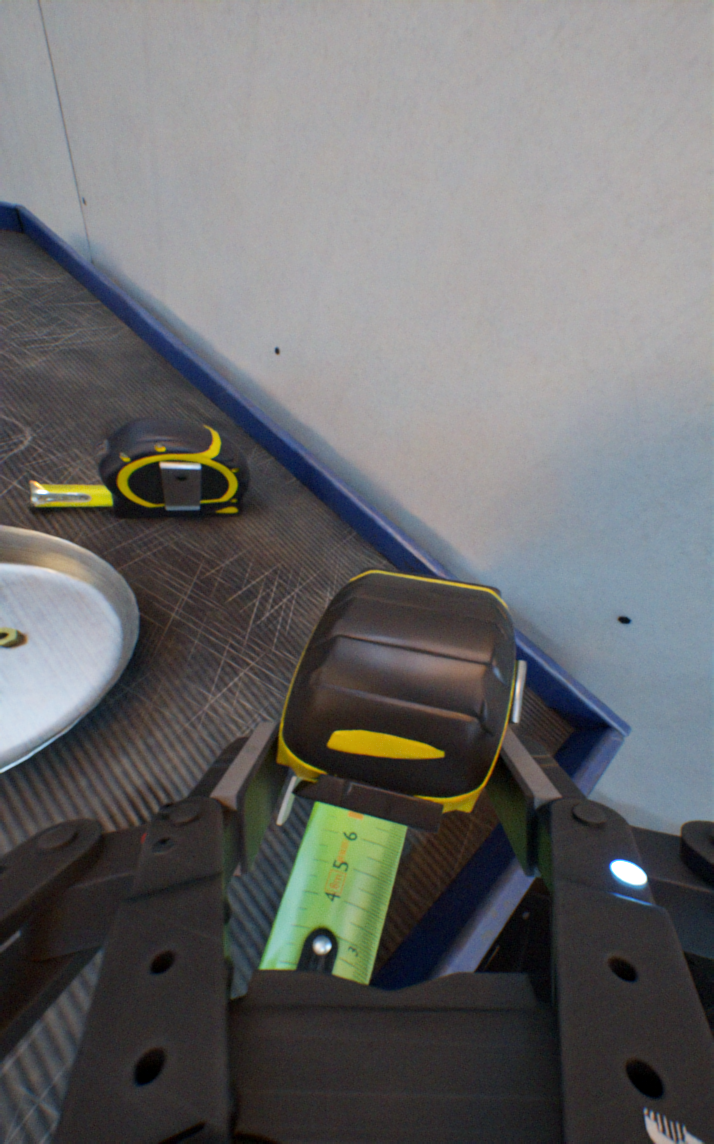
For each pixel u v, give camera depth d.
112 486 0.222
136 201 0.391
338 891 0.120
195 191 0.329
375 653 0.086
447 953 0.141
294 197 0.268
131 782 0.166
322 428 0.368
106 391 0.330
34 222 0.443
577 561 0.258
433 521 0.329
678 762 0.281
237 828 0.077
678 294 0.166
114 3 0.291
